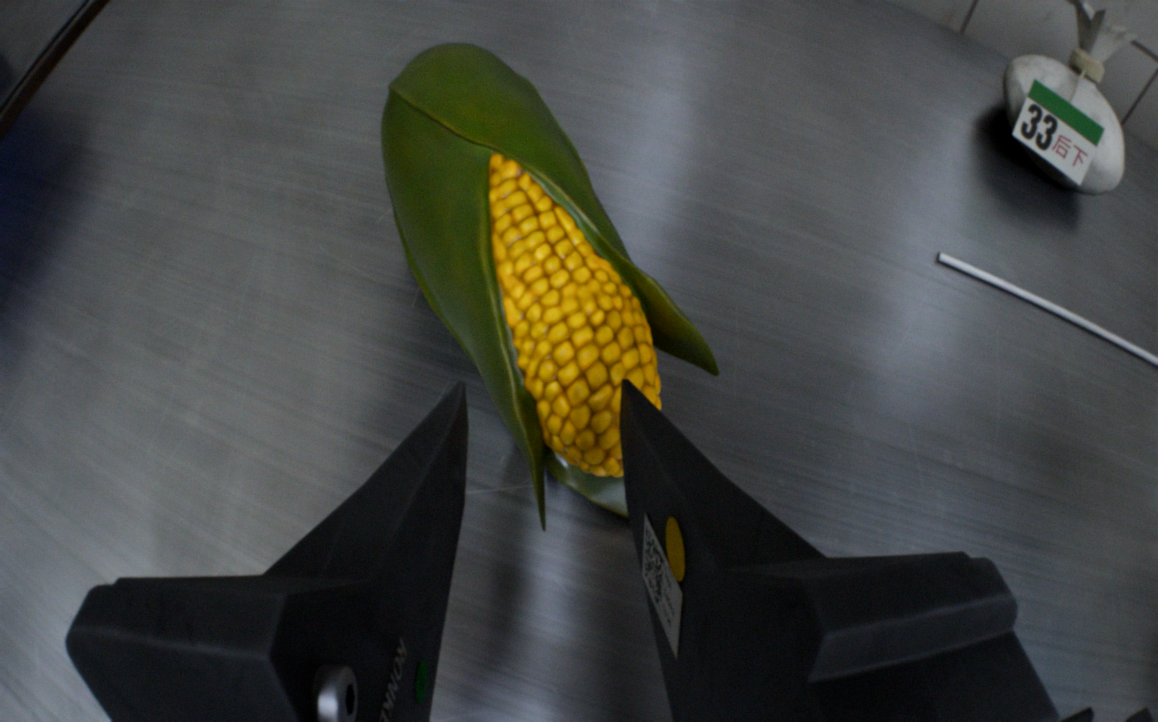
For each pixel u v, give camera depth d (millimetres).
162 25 273
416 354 193
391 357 192
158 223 211
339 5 277
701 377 196
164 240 207
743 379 197
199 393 181
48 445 166
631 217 223
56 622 141
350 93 246
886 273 222
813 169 243
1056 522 180
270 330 193
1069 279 233
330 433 179
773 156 244
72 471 163
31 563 147
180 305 195
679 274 213
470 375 191
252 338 191
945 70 291
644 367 146
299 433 178
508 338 144
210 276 201
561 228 147
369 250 210
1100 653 159
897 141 258
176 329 190
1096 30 216
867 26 300
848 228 230
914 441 191
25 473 160
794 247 223
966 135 268
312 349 191
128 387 179
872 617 50
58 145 231
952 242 233
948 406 198
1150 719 54
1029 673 50
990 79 295
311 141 233
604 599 164
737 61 271
